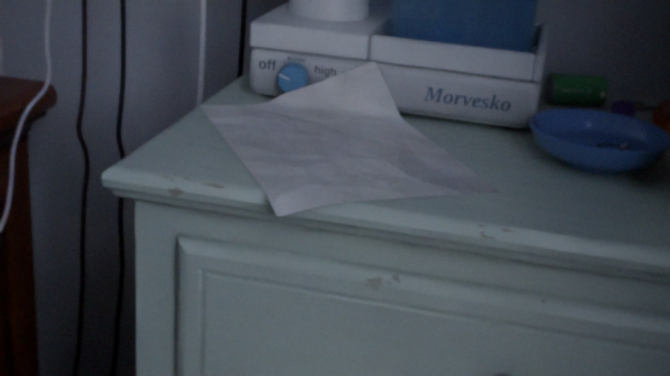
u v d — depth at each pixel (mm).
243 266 610
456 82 733
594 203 604
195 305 629
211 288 621
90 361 1225
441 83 736
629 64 945
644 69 943
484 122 740
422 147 684
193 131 685
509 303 576
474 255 581
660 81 943
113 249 1160
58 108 1114
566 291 575
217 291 621
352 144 680
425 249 588
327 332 612
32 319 1099
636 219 583
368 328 604
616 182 644
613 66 949
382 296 594
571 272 570
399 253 593
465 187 613
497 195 605
